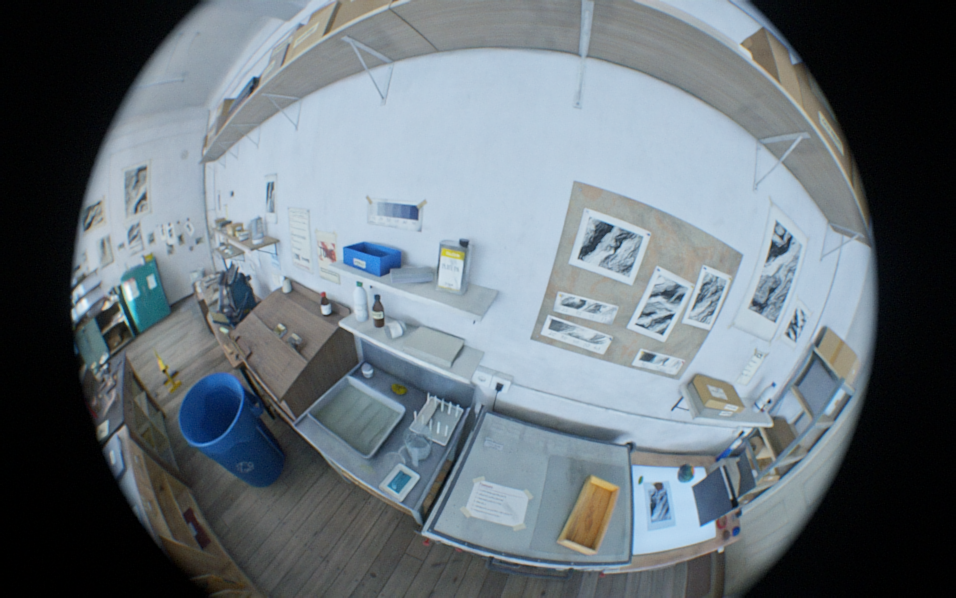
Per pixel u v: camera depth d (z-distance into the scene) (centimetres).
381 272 79.5
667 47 19.0
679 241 54.0
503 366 98.4
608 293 69.9
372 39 39.6
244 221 145.9
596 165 57.0
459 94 60.0
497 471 70.7
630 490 58.4
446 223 81.5
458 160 70.7
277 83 49.2
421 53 53.5
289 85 56.0
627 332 72.1
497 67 51.8
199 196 194.6
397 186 81.8
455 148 69.1
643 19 14.2
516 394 102.8
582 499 55.1
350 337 123.2
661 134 44.0
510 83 53.6
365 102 69.8
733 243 45.1
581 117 52.0
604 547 38.0
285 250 127.6
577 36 31.8
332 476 117.3
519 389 100.9
